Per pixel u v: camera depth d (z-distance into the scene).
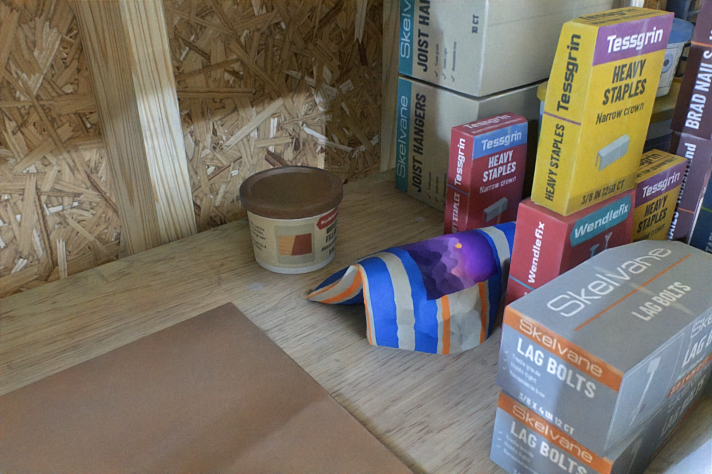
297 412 0.405
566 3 0.596
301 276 0.554
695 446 0.386
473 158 0.541
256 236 0.551
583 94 0.356
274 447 0.380
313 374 0.444
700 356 0.348
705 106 0.474
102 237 0.741
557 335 0.307
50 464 0.370
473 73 0.564
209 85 0.751
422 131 0.640
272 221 0.528
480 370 0.447
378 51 0.894
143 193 0.635
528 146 0.648
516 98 0.604
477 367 0.449
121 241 0.758
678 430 0.397
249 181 0.561
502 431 0.359
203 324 0.486
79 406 0.411
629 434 0.323
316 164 0.903
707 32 0.456
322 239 0.549
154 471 0.365
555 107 0.374
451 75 0.585
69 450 0.379
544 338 0.313
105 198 0.725
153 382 0.430
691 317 0.318
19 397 0.418
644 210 0.471
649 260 0.366
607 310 0.324
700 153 0.489
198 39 0.720
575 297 0.334
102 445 0.382
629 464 0.333
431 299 0.435
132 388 0.425
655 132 0.543
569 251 0.400
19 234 0.679
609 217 0.417
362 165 0.961
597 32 0.338
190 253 0.589
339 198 0.543
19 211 0.670
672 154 0.495
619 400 0.293
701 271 0.356
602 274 0.354
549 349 0.312
